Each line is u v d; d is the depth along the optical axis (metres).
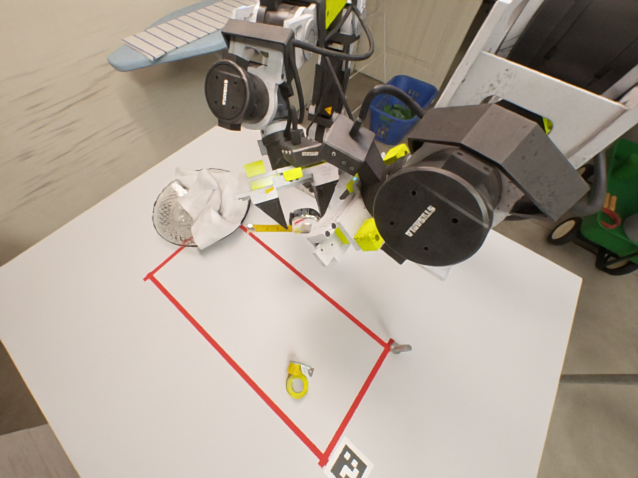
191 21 0.917
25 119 0.850
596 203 0.155
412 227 0.131
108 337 0.519
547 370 0.498
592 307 1.268
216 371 0.490
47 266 0.596
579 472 0.947
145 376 0.484
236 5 0.996
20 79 0.789
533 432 0.448
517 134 0.096
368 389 0.478
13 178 0.912
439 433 0.445
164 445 0.432
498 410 0.464
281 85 0.317
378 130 1.877
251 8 0.278
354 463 0.423
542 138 0.096
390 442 0.438
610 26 0.100
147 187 0.724
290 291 0.573
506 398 0.473
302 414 0.457
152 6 0.944
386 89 0.179
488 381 0.487
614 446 0.987
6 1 0.687
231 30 0.257
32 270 0.591
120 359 0.498
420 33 1.818
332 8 0.322
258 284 0.581
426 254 0.133
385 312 0.552
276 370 0.493
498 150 0.099
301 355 0.507
